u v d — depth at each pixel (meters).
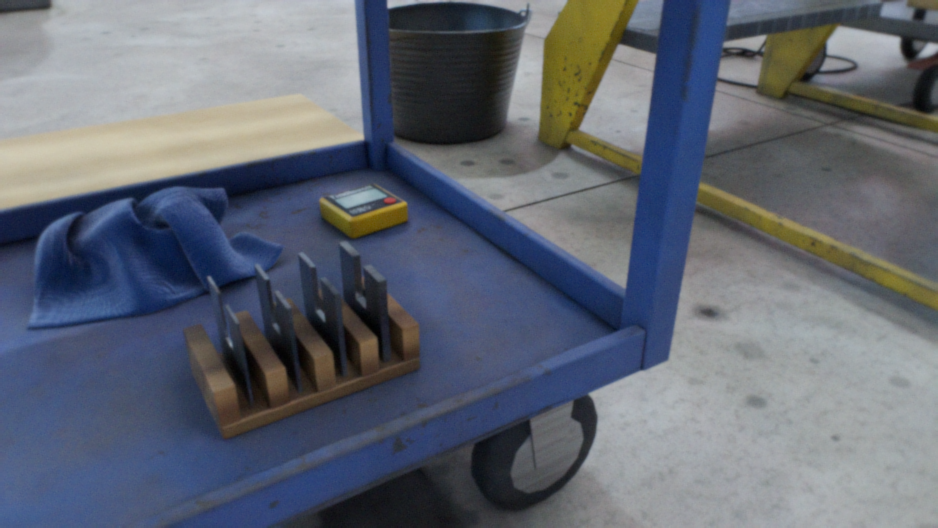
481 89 1.403
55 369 0.553
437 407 0.462
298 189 0.855
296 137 1.224
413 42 1.336
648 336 0.541
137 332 0.596
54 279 0.638
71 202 0.748
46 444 0.482
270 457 0.472
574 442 0.624
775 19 1.325
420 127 1.443
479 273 0.682
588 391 0.533
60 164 1.115
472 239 0.743
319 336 0.518
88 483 0.452
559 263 0.642
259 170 0.841
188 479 0.455
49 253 0.640
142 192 0.782
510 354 0.570
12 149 1.173
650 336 0.541
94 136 1.229
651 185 0.496
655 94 0.471
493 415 0.485
